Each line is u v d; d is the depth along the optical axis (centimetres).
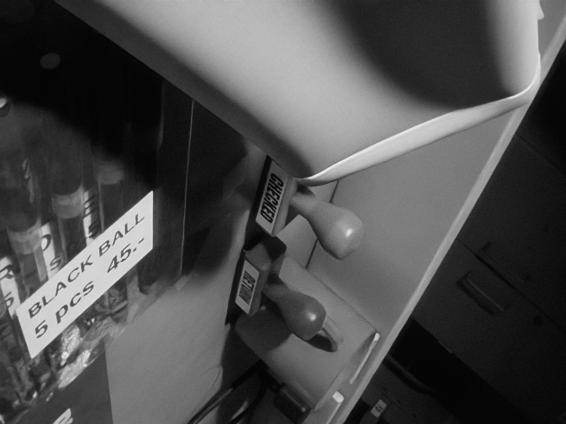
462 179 50.4
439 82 21.8
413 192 54.2
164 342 47.8
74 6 13.3
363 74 20.1
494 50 19.7
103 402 39.5
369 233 59.8
